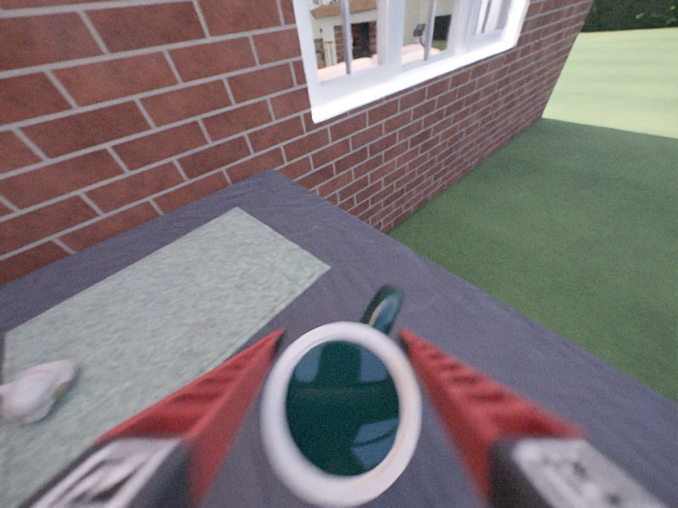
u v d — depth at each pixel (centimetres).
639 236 139.1
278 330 15.0
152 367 33.7
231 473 24.9
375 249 45.8
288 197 63.5
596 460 5.3
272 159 86.2
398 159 136.0
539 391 26.8
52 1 43.6
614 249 134.7
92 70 50.3
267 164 85.8
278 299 39.6
